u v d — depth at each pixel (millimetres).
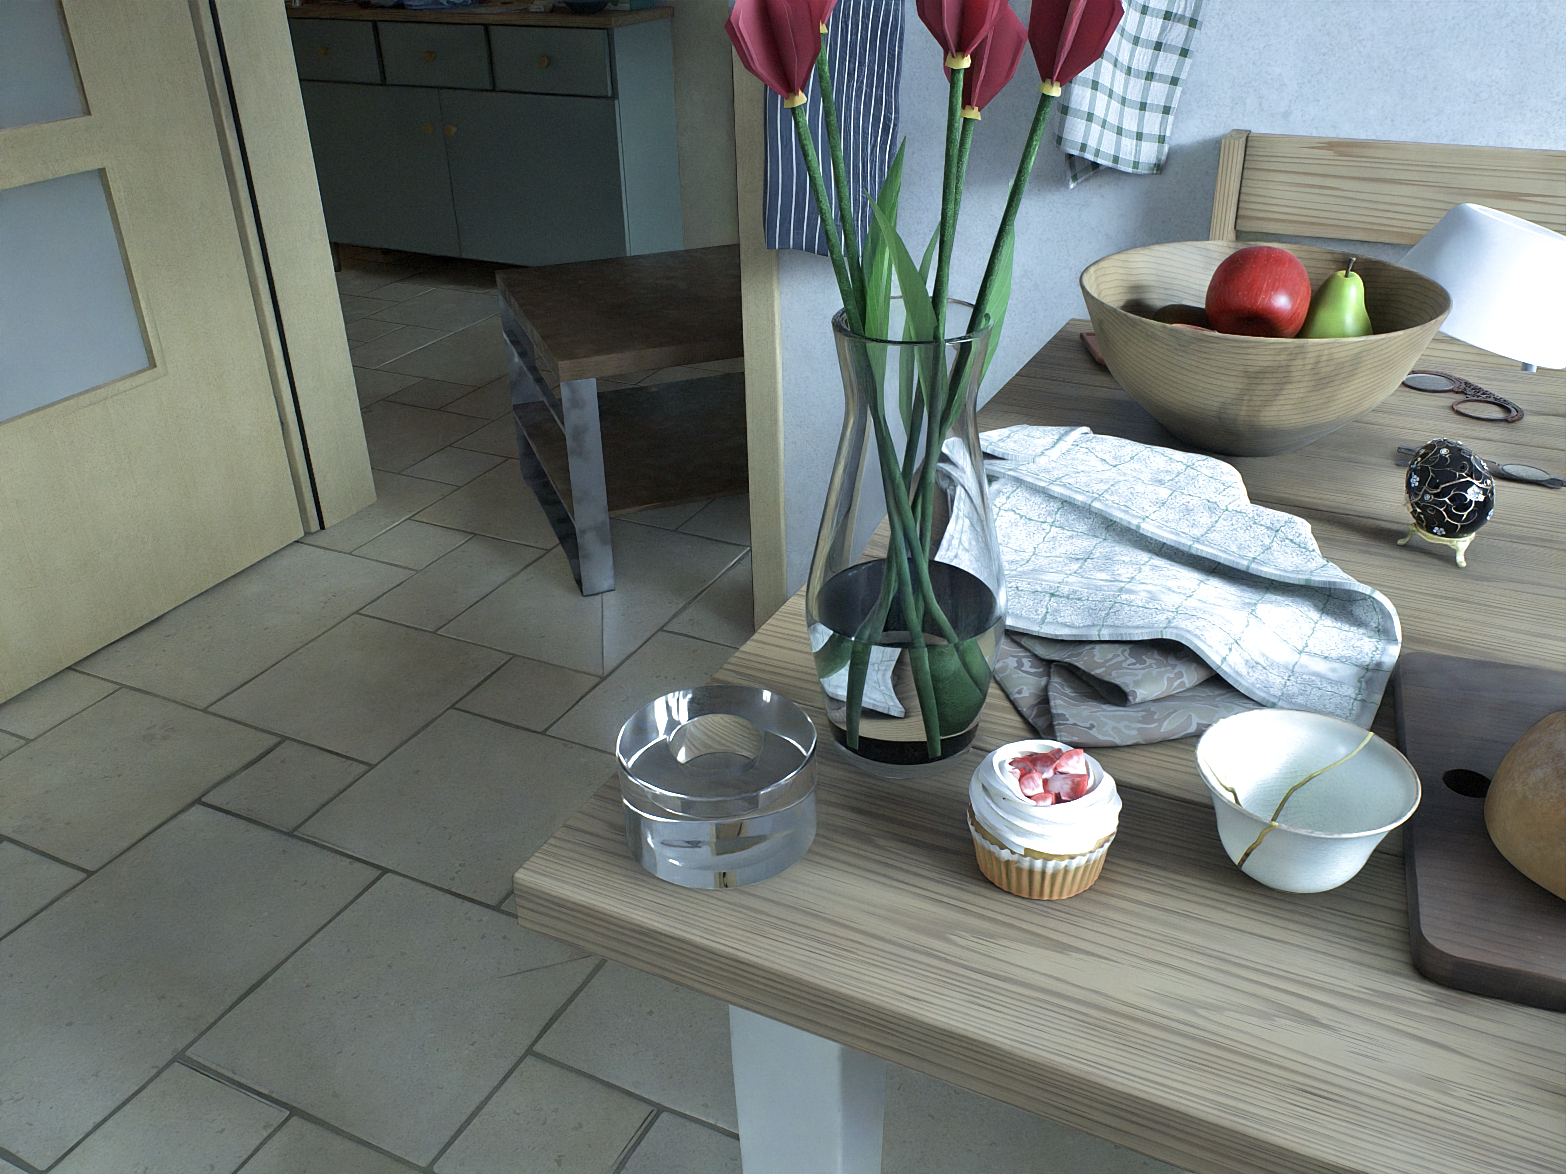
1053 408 1083
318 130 4077
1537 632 759
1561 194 1417
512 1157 1347
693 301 2437
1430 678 687
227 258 2303
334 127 4044
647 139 3752
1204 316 1037
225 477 2393
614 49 3533
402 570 2485
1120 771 652
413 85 3871
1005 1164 1328
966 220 1770
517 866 1740
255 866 1751
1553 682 681
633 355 2196
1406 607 787
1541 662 731
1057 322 1776
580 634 2264
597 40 3524
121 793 1896
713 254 2728
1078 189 1687
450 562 2509
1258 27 1517
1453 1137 463
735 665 745
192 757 1970
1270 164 1530
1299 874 549
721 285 2526
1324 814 595
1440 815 589
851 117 1679
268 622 2321
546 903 590
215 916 1668
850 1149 701
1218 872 586
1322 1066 491
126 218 2109
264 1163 1346
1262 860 554
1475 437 1014
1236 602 766
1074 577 782
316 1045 1481
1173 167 1625
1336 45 1491
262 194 2343
